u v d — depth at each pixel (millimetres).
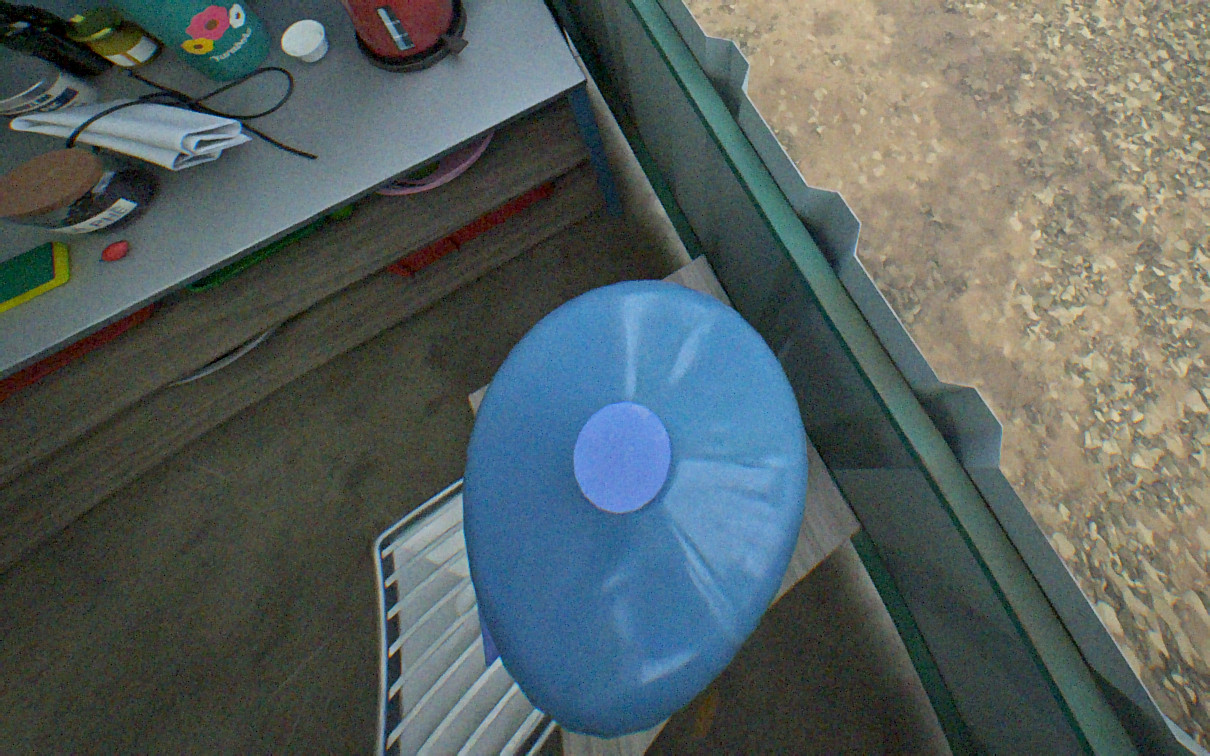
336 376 1630
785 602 1424
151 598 1464
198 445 1565
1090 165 1967
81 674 1438
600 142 1445
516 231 1692
